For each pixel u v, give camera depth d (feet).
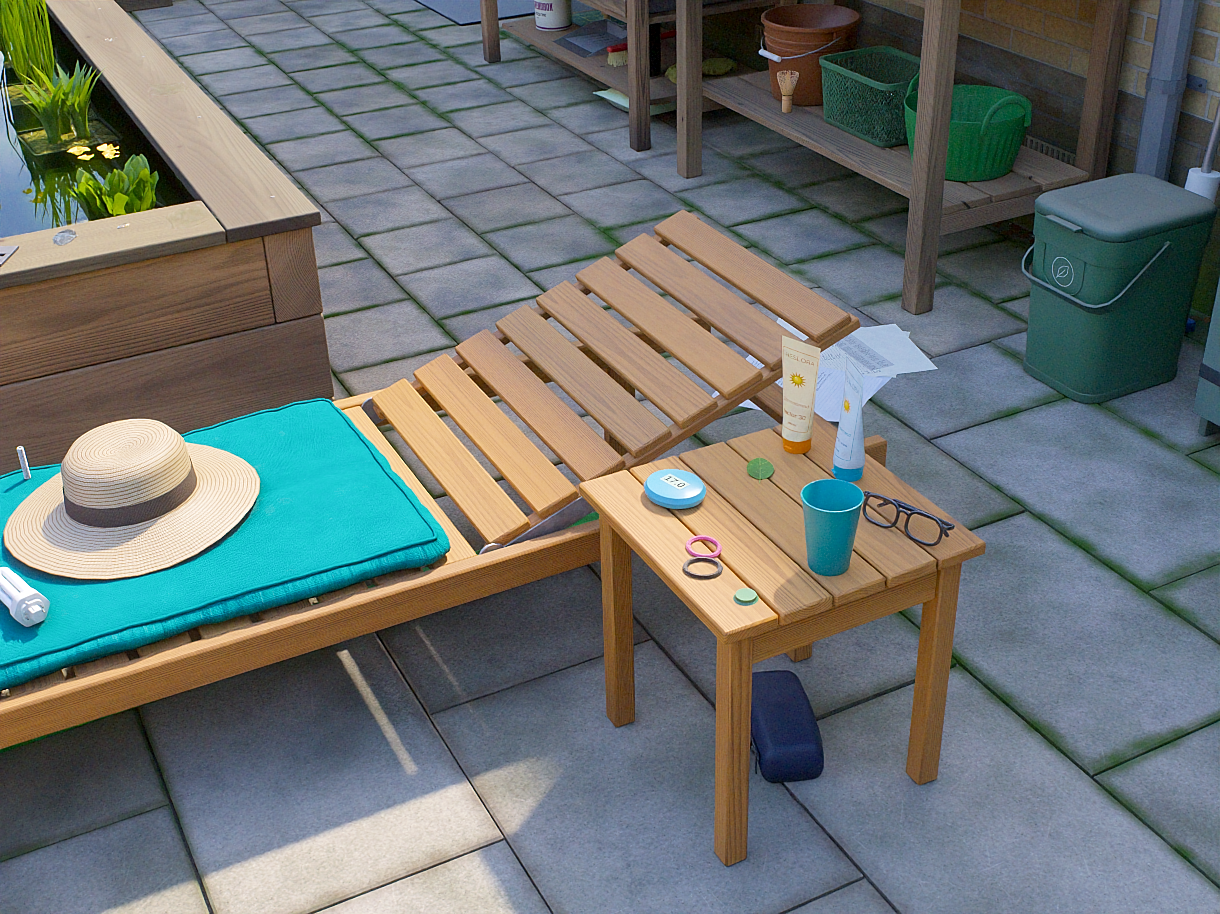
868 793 6.995
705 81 15.383
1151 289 9.868
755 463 6.929
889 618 8.159
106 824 6.960
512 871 6.630
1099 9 11.115
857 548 6.317
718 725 6.278
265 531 7.116
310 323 9.002
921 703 6.806
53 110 10.784
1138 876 6.505
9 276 7.994
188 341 8.690
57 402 8.486
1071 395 10.220
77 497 6.964
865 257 12.470
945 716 7.449
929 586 6.424
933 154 10.817
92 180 9.444
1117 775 7.054
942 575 6.396
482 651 8.001
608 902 6.459
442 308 11.813
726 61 15.533
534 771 7.182
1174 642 7.913
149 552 6.902
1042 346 10.357
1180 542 8.719
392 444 9.970
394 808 6.992
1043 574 8.478
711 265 8.384
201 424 8.967
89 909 6.498
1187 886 6.447
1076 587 8.362
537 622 8.212
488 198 13.892
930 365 10.739
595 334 8.249
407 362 11.006
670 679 7.757
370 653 8.010
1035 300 10.285
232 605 6.688
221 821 6.946
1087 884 6.473
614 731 7.417
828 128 12.735
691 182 14.119
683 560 6.271
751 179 14.152
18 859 6.767
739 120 15.701
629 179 14.230
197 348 8.735
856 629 8.082
